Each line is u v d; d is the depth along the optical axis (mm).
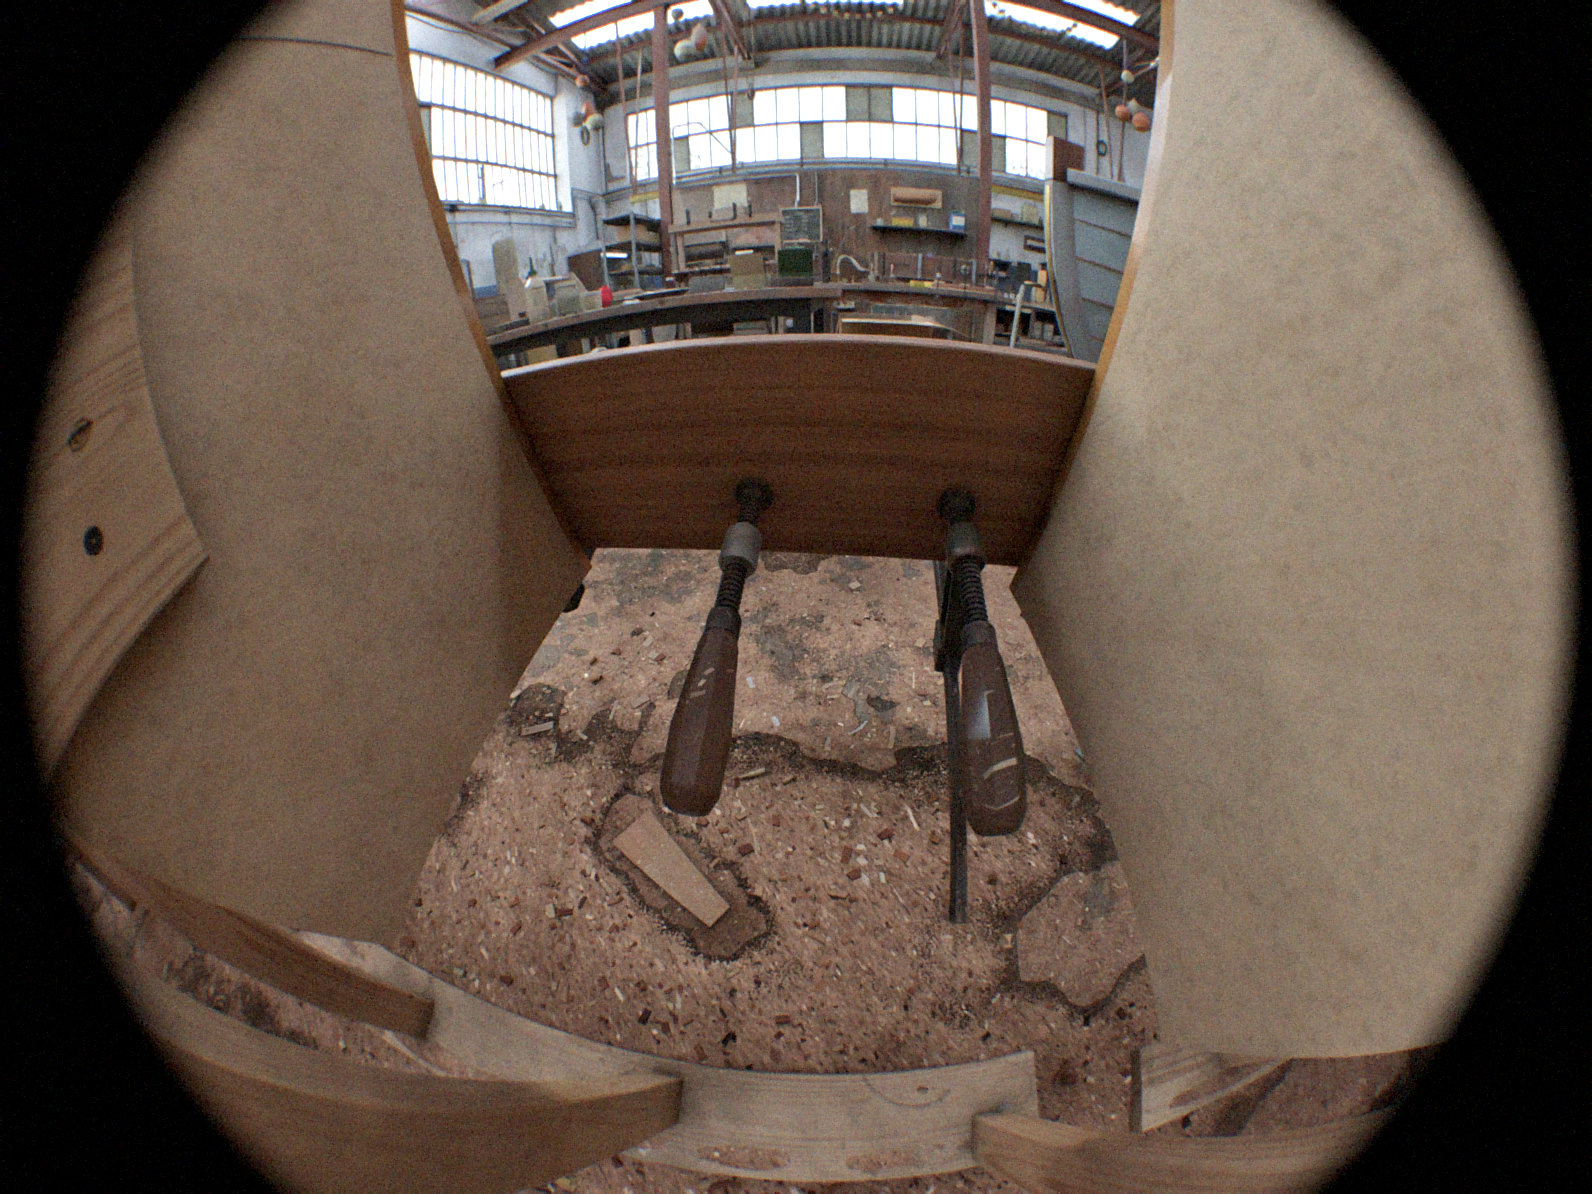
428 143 2576
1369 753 55
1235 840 107
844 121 5335
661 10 2480
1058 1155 140
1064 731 834
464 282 198
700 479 328
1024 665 993
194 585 64
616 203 6416
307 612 124
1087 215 605
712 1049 416
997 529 333
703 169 6060
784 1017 457
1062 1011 419
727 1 2956
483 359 234
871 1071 393
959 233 4106
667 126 3657
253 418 84
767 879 635
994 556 356
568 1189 206
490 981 441
